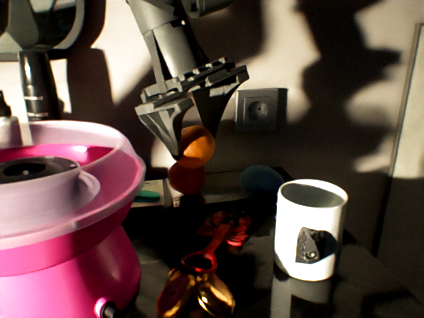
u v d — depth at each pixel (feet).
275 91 2.344
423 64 2.566
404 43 2.511
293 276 1.461
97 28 2.049
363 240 3.078
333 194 1.520
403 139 2.758
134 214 1.939
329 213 1.333
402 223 3.065
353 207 2.926
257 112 2.426
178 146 1.494
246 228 1.776
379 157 2.808
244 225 1.779
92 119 2.220
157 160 2.409
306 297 1.362
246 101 2.321
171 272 1.495
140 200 2.054
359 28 2.398
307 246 1.316
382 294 1.378
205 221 1.873
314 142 2.630
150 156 2.388
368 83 2.558
